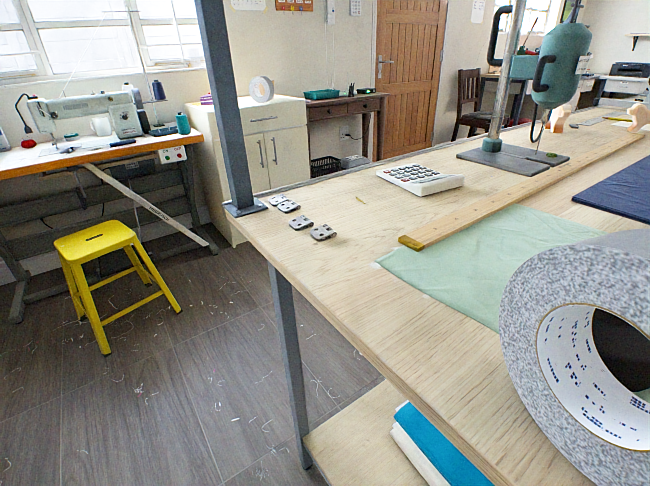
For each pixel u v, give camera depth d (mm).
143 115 1700
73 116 1505
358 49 2625
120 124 1612
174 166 2186
